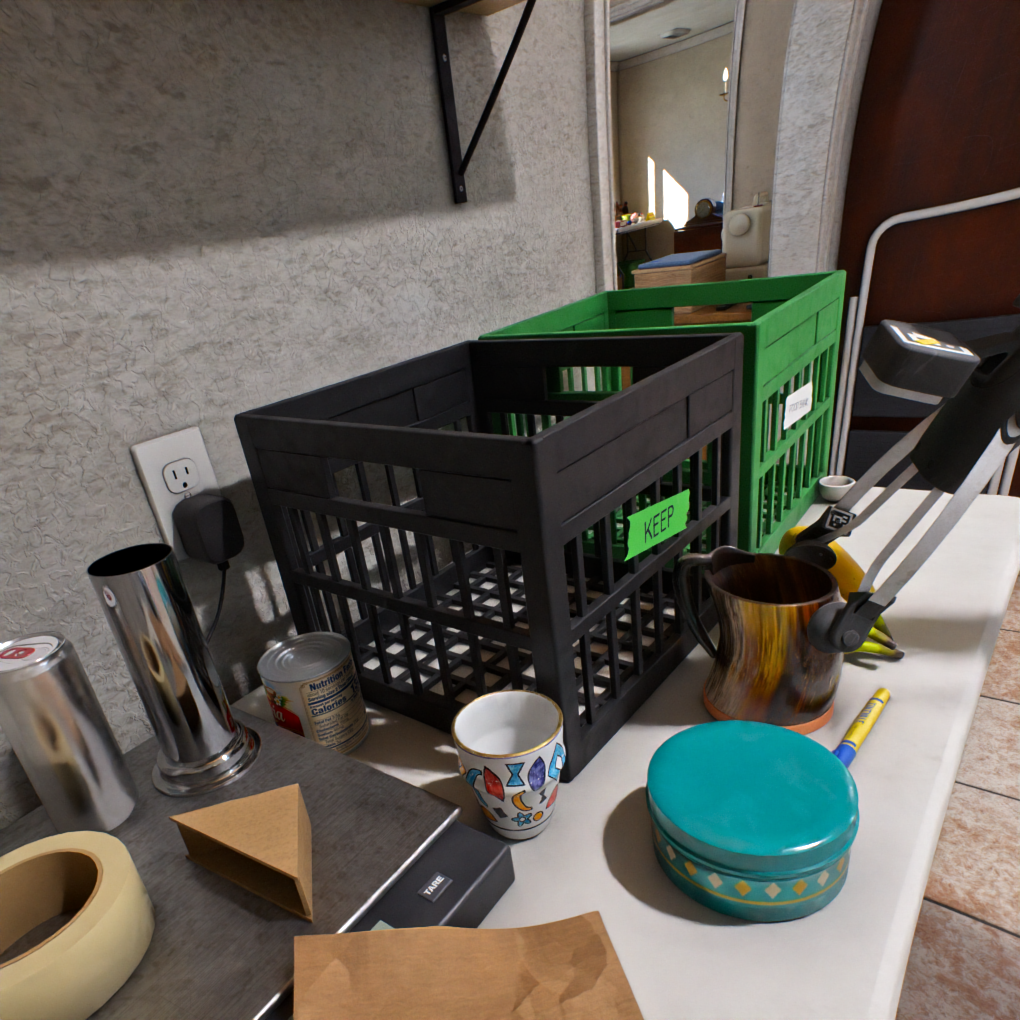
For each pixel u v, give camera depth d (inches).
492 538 20.62
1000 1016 44.90
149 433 26.66
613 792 22.70
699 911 18.65
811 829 17.43
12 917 18.54
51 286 23.53
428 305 36.53
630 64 367.81
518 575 36.69
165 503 27.35
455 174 36.00
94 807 21.01
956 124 79.22
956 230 81.94
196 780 22.63
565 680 21.72
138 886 17.89
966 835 55.49
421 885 18.70
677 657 27.91
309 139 29.77
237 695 31.64
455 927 17.81
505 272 40.76
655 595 25.85
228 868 19.55
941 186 81.29
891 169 82.89
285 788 19.92
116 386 25.50
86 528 25.53
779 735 20.43
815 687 23.00
